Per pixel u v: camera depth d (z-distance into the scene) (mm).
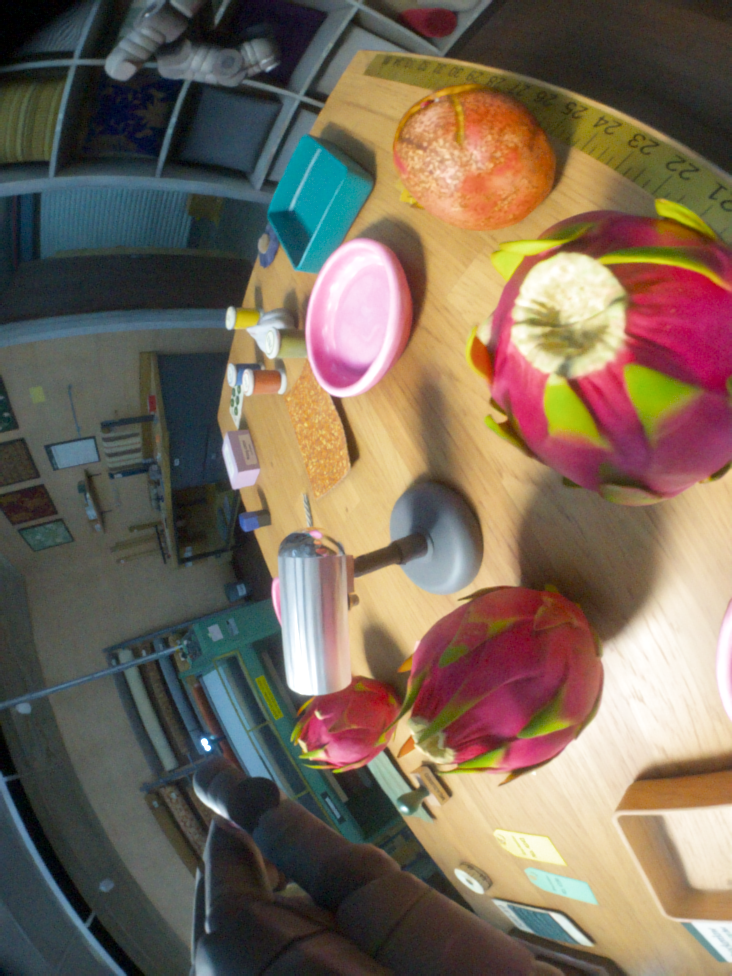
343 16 481
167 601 3695
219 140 855
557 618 136
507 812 277
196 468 2178
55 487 2191
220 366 2179
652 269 51
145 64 332
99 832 1874
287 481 435
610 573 175
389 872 56
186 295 1914
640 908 177
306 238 298
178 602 3773
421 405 245
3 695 1522
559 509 189
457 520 226
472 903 402
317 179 266
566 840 230
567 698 117
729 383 52
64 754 2106
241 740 2118
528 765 127
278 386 381
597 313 60
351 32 614
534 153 103
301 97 777
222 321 2051
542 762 129
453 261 196
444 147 99
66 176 526
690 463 67
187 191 1139
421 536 243
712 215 93
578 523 183
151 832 2243
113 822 2057
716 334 51
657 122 522
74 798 1858
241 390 507
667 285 50
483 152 100
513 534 215
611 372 58
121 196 2579
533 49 595
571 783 217
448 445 236
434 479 252
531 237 157
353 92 204
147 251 2091
